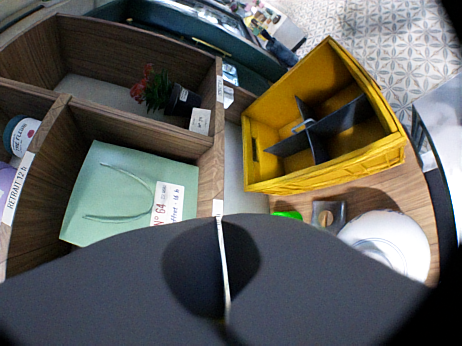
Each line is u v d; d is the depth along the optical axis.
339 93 0.364
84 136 0.274
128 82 0.509
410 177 0.138
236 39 1.441
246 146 0.493
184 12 1.297
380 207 0.191
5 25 0.350
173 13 1.224
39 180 0.141
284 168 0.536
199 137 0.254
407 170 0.149
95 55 0.397
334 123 0.316
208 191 0.226
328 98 0.402
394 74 0.511
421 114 0.117
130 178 0.227
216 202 0.209
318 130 0.357
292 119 0.539
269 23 1.608
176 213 0.228
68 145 0.215
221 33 1.395
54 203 0.184
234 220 0.054
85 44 0.355
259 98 0.485
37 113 0.205
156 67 0.450
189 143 0.258
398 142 0.106
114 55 0.404
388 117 0.124
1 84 0.127
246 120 0.549
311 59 0.303
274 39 1.497
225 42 1.486
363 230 0.136
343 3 0.854
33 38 0.214
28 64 0.237
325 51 0.269
